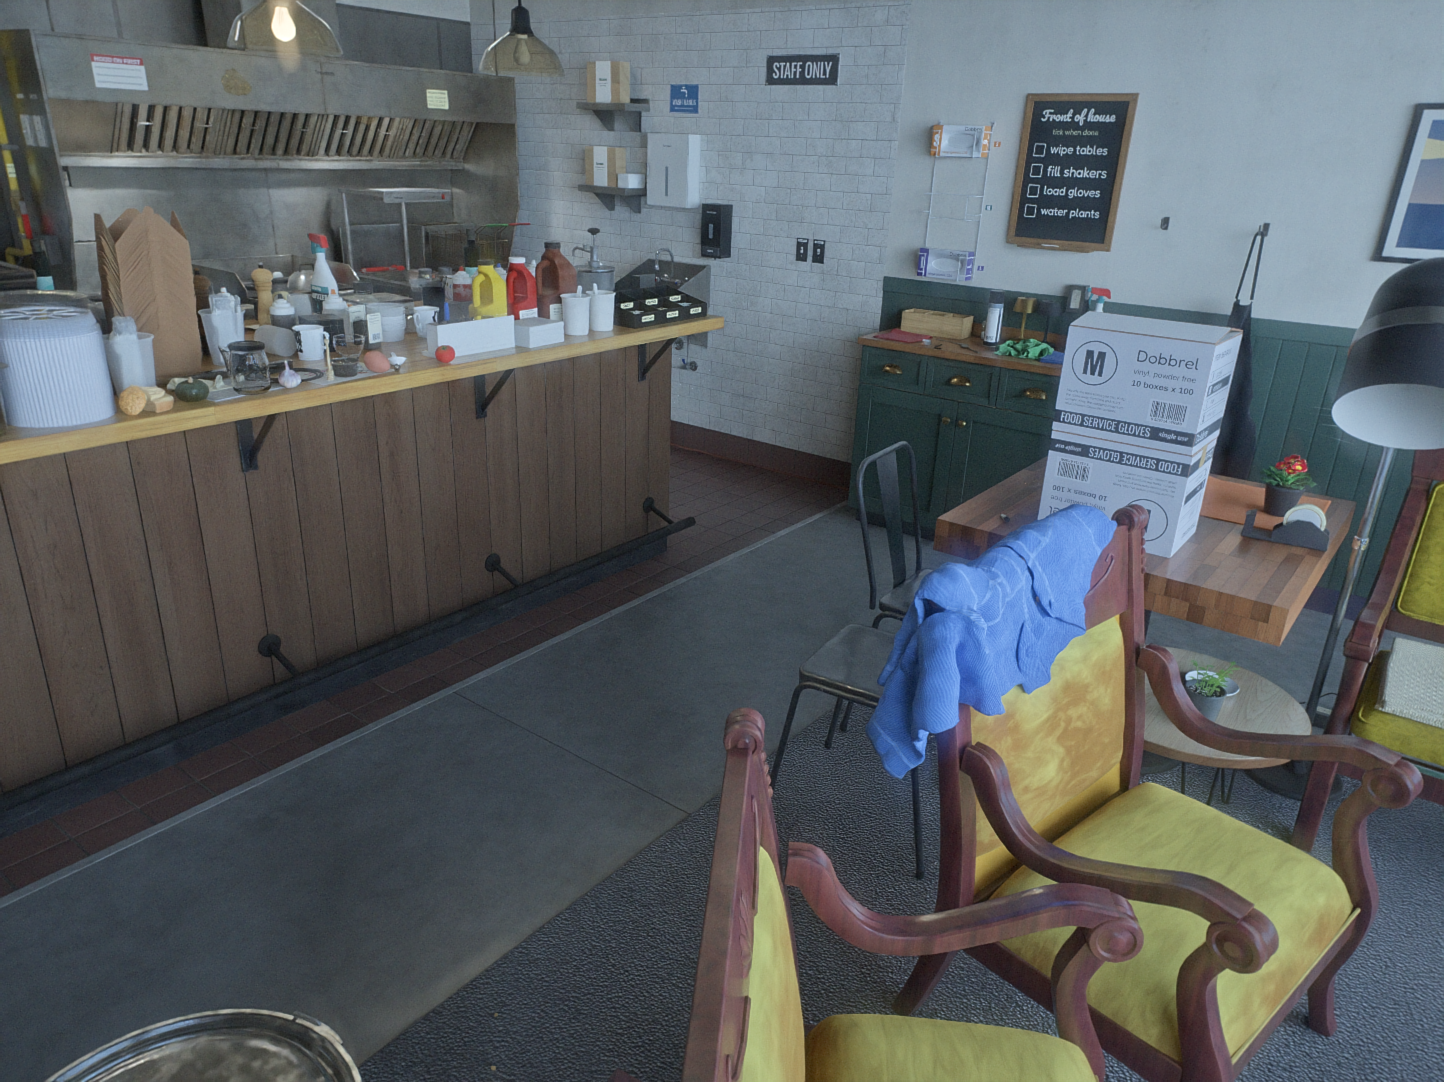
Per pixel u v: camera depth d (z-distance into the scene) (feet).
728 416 18.901
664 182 17.883
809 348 17.408
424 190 18.343
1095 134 13.710
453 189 20.685
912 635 6.108
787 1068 4.132
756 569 14.323
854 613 13.092
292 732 10.124
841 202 16.294
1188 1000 5.323
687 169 17.515
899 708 6.237
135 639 8.947
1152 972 5.724
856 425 15.612
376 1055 6.623
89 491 8.341
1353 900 6.689
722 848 4.160
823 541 15.415
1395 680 8.721
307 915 7.809
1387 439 8.299
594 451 12.999
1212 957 5.164
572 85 19.027
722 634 12.410
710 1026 3.326
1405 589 9.538
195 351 8.936
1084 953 5.125
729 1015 3.472
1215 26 12.602
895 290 16.101
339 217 18.946
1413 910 8.265
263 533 9.641
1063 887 5.141
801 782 9.541
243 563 9.560
